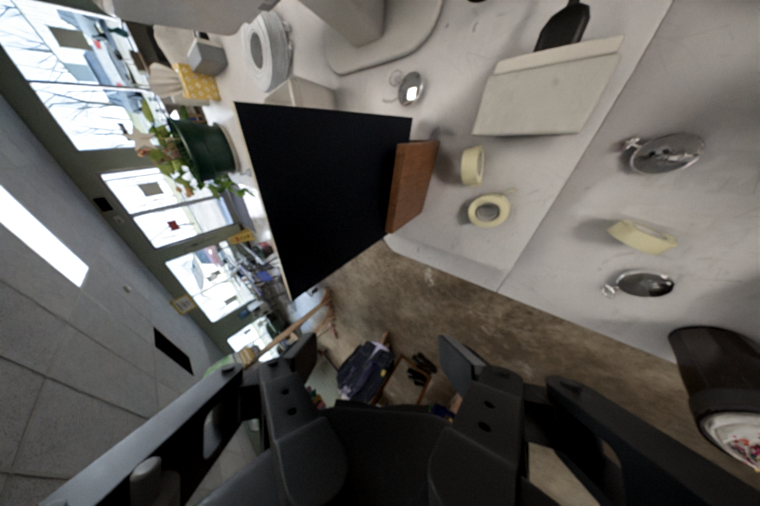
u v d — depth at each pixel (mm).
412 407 55
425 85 284
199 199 4564
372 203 316
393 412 52
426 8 234
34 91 2543
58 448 971
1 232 1363
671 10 167
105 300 2120
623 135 218
